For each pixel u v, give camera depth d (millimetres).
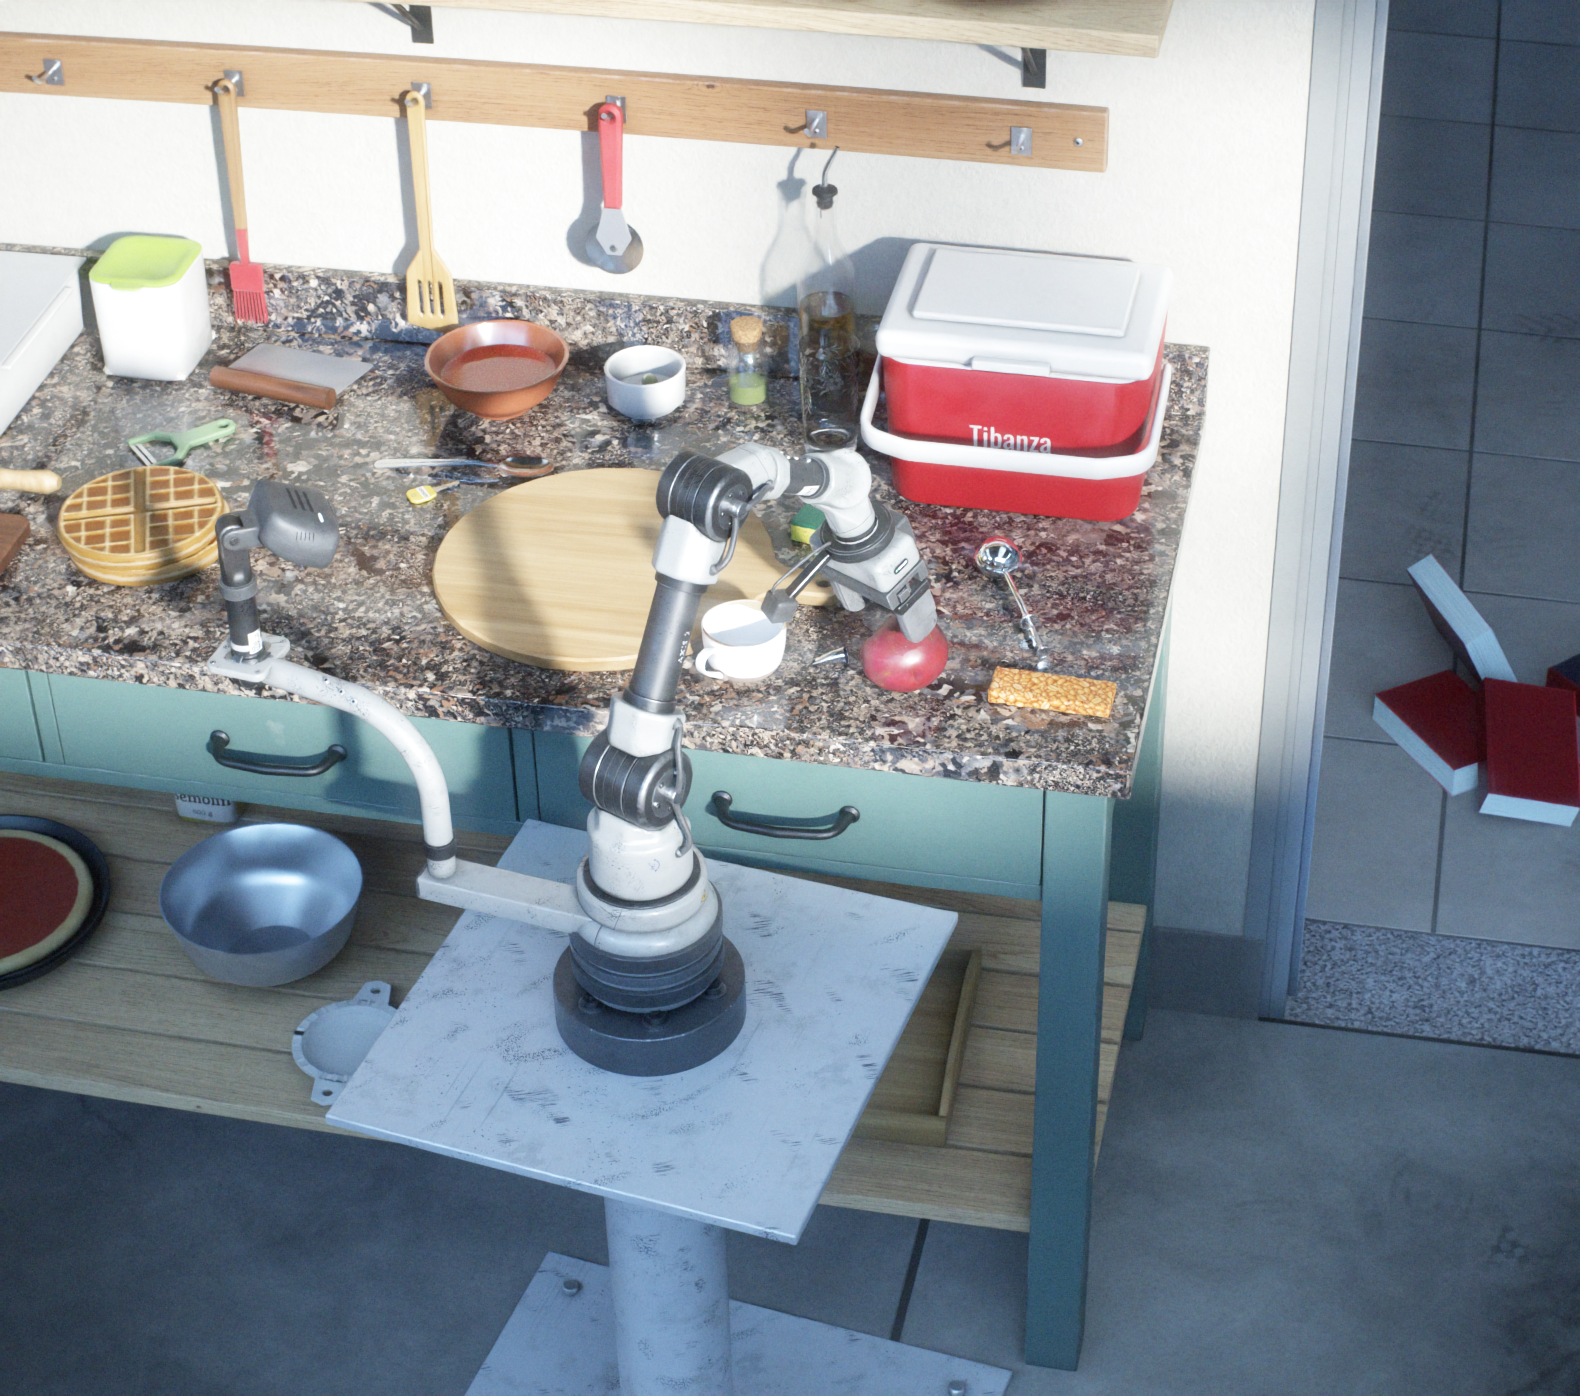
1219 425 3482
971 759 2980
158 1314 3588
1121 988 3688
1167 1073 3892
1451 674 4474
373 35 3413
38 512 3341
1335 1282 3603
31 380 3523
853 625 3147
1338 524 3577
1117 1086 3875
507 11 3363
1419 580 4538
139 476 3329
